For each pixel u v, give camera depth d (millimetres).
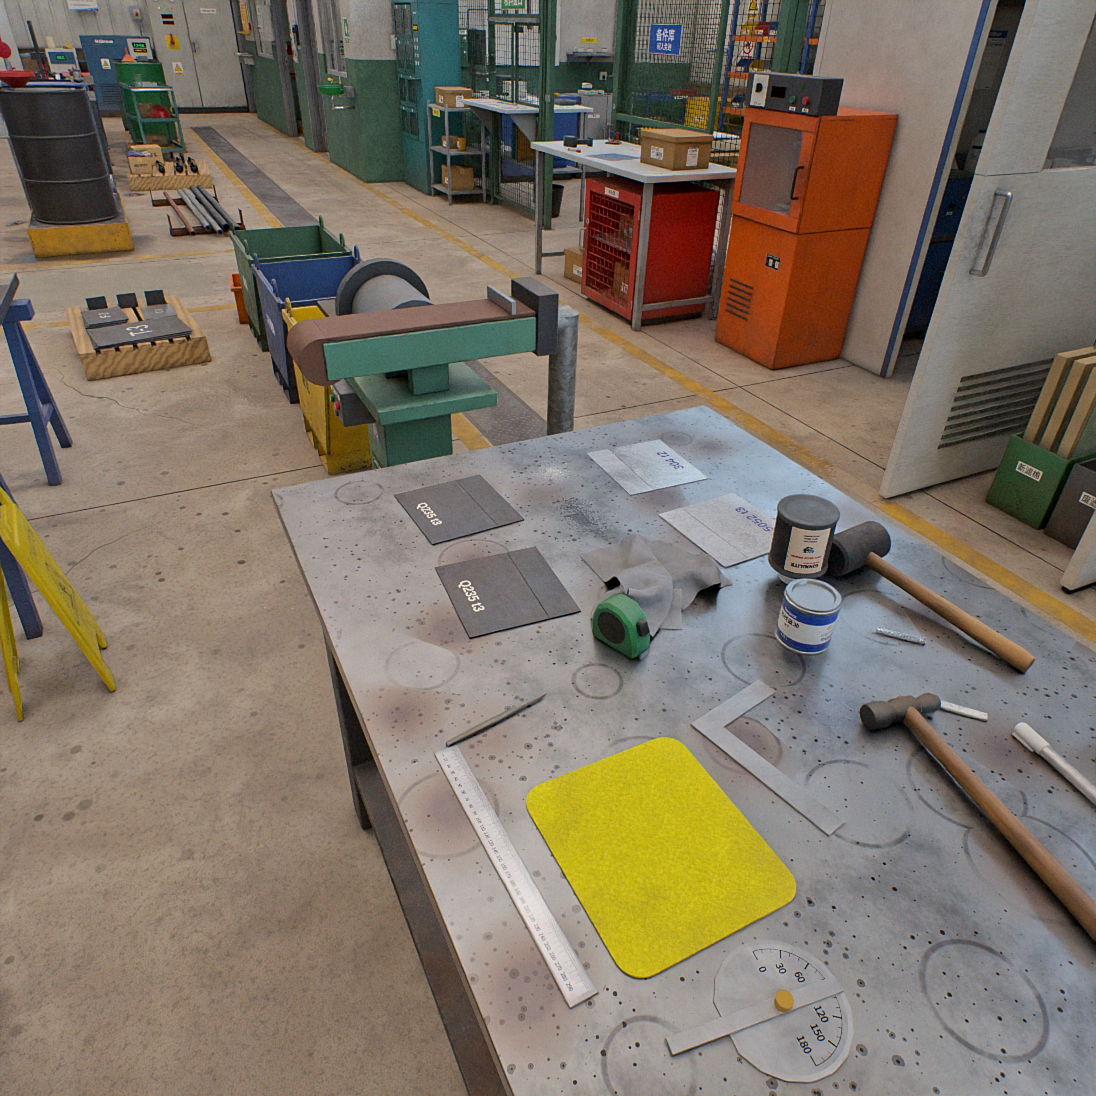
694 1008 680
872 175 3927
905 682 1030
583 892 765
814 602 1047
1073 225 2773
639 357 4435
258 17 11454
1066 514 2869
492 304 2008
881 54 3835
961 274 2642
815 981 699
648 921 742
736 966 709
